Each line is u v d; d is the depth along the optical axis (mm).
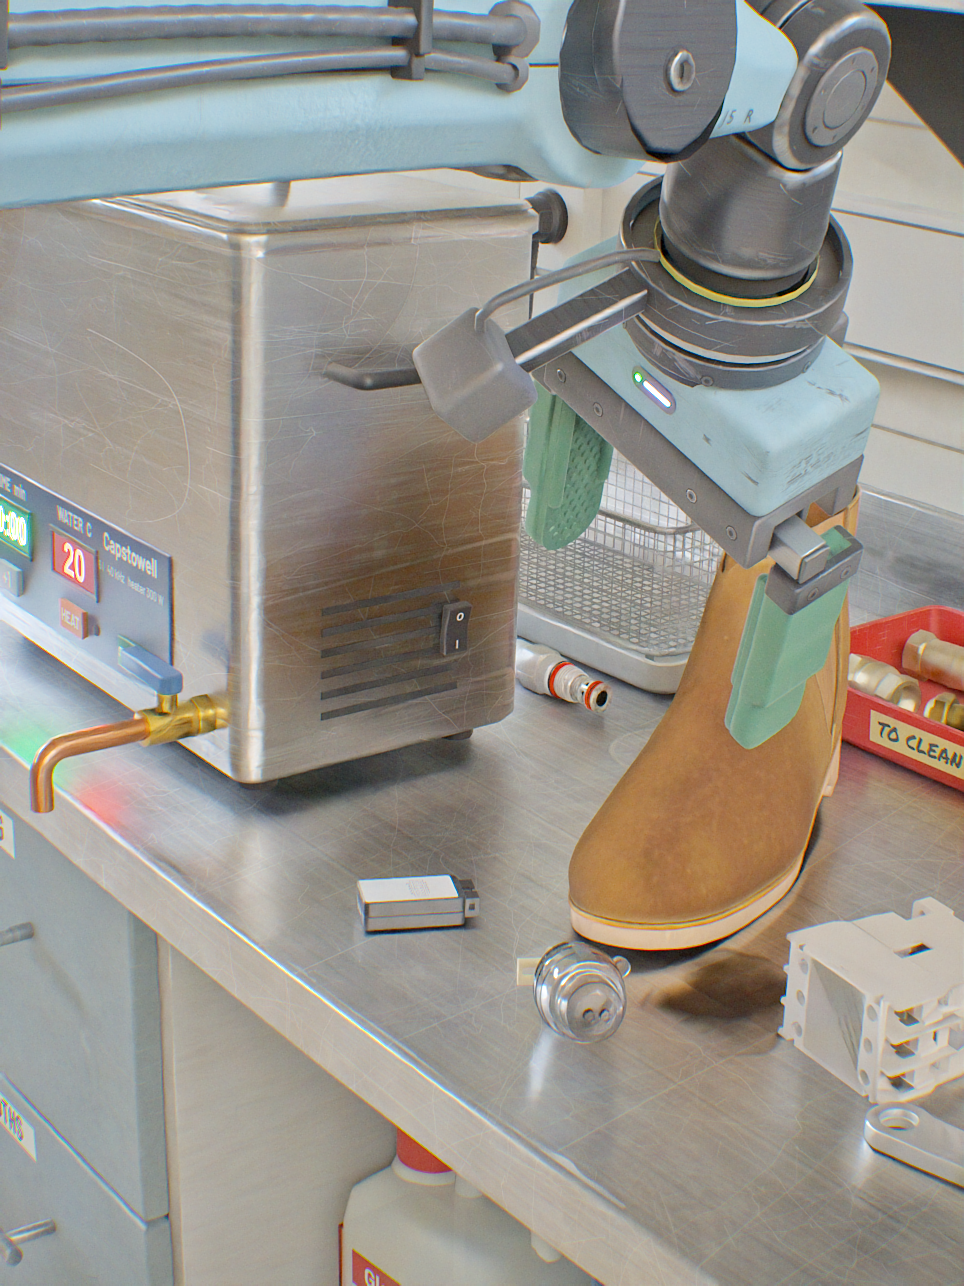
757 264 576
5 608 1286
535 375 683
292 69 389
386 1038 863
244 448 1030
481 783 1129
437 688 1140
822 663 671
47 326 1183
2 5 332
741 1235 736
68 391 1171
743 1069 851
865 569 1436
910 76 1225
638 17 442
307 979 909
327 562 1073
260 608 1053
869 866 1046
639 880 932
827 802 1123
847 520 1107
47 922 1182
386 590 1102
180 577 1091
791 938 866
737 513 613
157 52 370
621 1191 761
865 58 540
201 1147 1143
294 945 939
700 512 628
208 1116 1141
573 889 948
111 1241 1186
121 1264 1180
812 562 617
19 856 1200
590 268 573
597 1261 761
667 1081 840
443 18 414
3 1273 1355
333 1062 896
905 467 1415
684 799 969
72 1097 1195
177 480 1079
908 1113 805
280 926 956
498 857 1040
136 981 1101
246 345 1017
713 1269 715
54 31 343
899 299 1354
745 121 522
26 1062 1246
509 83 444
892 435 1421
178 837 1042
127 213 1081
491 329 572
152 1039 1117
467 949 944
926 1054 832
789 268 581
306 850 1037
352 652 1097
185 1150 1136
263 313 1014
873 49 544
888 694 1214
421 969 924
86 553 1173
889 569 1418
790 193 560
